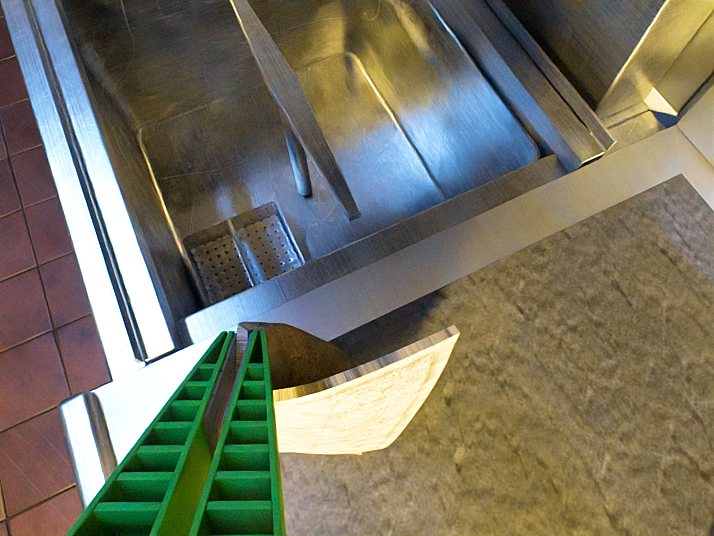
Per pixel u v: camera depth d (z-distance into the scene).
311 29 1.007
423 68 0.816
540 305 0.478
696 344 0.463
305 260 0.915
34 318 1.361
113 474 0.119
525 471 0.423
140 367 0.490
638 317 0.473
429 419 0.440
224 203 0.961
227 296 0.887
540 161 0.577
